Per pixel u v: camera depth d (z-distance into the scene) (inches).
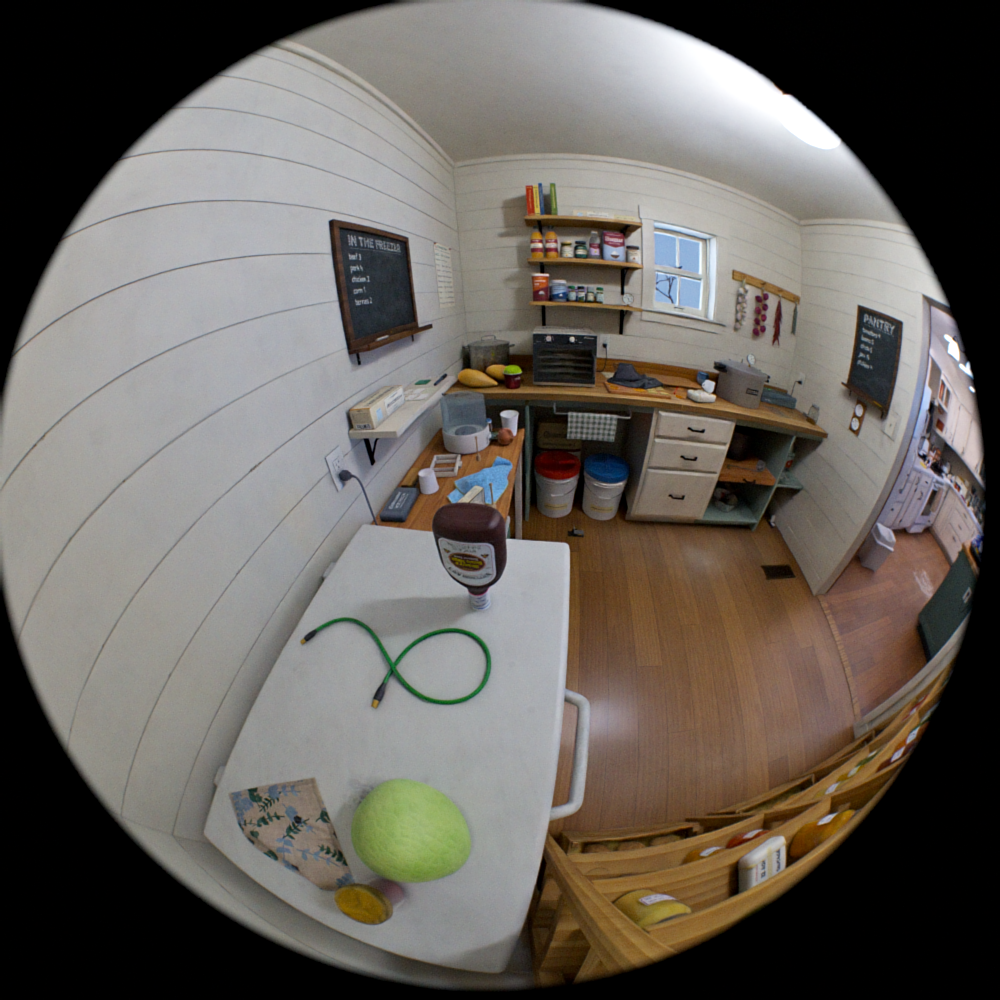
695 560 63.40
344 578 25.55
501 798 11.20
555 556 26.46
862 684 19.24
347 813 9.59
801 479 56.01
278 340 20.12
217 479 16.25
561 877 8.13
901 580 29.18
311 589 27.03
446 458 50.69
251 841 5.15
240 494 18.54
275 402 21.31
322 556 29.01
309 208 17.51
